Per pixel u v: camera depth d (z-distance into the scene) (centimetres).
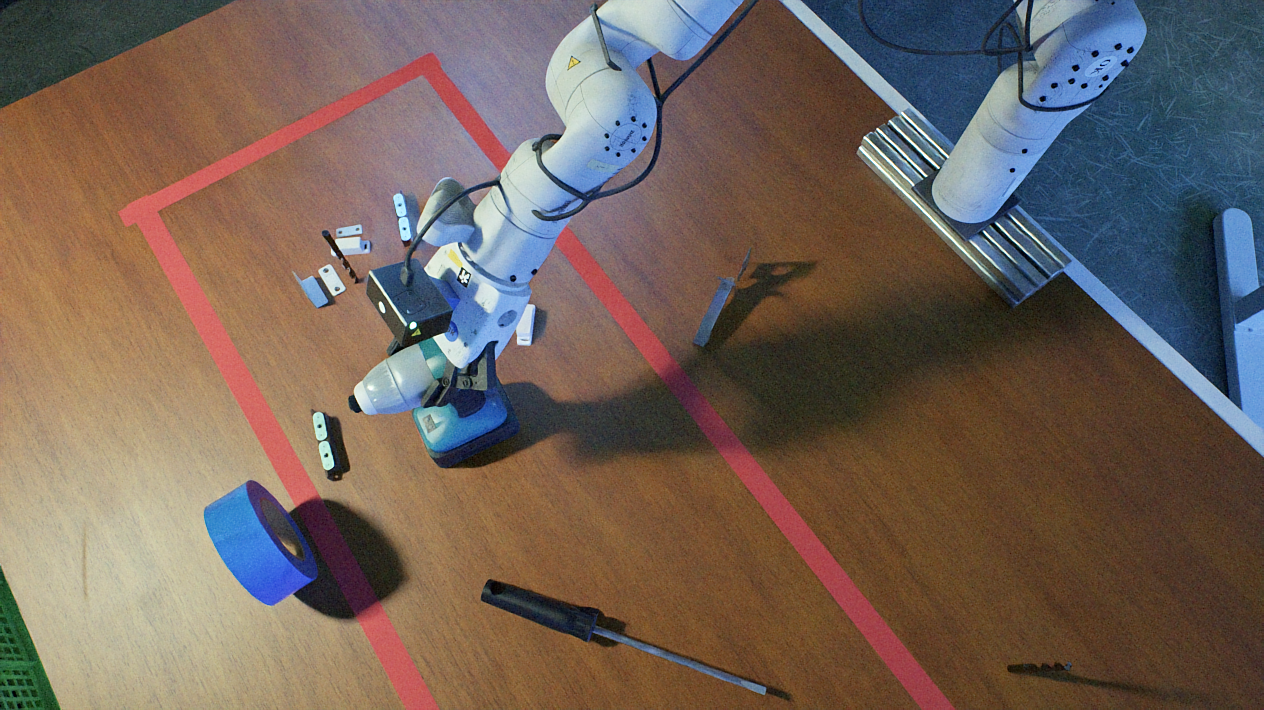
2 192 112.1
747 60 121.9
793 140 116.4
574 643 90.0
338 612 91.1
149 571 92.8
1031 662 89.5
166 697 87.8
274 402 100.7
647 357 103.2
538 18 124.9
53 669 88.8
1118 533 95.0
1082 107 86.2
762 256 109.0
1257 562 93.9
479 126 117.0
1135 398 101.4
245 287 106.8
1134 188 202.8
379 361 102.8
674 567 93.2
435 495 96.3
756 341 104.2
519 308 72.3
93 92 118.8
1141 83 215.4
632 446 98.7
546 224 66.6
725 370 102.6
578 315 105.5
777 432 99.5
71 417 99.8
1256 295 179.3
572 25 124.4
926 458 98.3
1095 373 102.7
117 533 94.4
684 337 104.4
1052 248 105.0
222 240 109.5
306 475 97.1
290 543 91.3
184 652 89.5
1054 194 202.1
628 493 96.5
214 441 98.7
